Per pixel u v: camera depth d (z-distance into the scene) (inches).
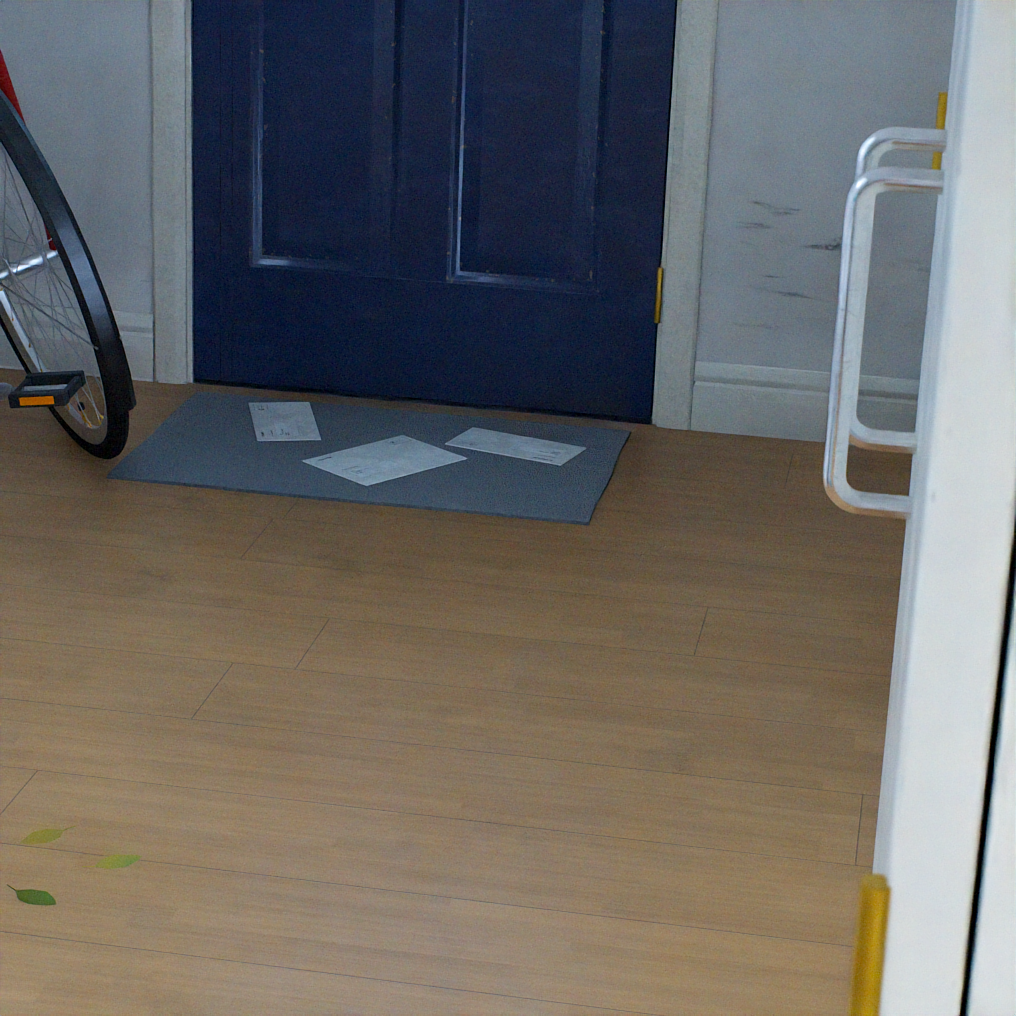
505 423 172.98
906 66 163.88
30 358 168.62
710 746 123.91
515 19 167.78
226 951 102.81
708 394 172.93
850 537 154.12
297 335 177.69
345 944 103.75
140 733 122.74
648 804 117.42
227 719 124.72
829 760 122.89
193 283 178.14
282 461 163.13
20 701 125.82
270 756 120.81
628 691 130.04
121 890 107.42
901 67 163.96
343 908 106.67
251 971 101.36
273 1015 98.20
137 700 126.50
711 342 172.30
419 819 115.00
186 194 175.61
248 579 143.26
